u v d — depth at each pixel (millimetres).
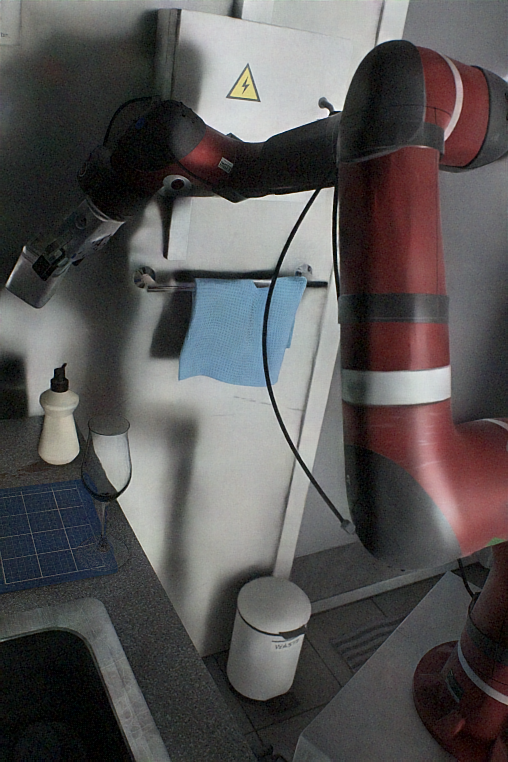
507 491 665
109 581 962
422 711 821
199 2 1145
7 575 938
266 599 1769
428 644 937
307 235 1471
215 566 1814
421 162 595
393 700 842
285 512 1831
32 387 1328
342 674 1985
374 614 2229
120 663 832
